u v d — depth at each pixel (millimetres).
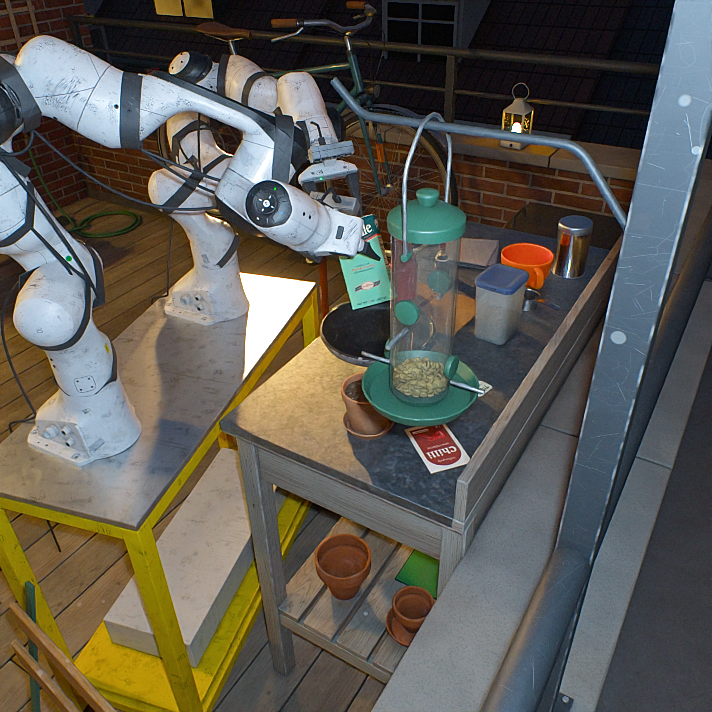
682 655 1830
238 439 1351
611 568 1134
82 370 1213
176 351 1616
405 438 1268
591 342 1698
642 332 560
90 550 2174
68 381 1225
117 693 1629
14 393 2881
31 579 1455
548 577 702
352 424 1272
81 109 951
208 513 1960
